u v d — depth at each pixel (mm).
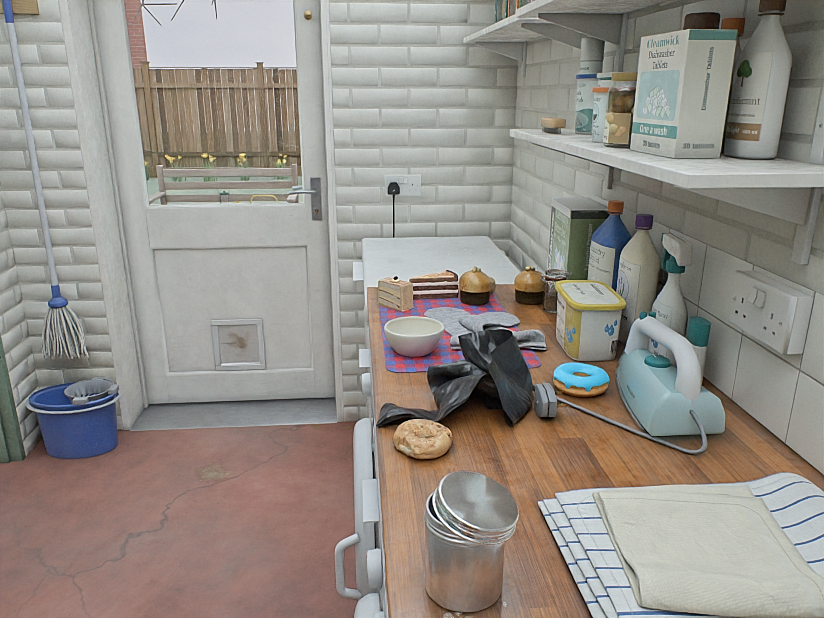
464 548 653
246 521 2305
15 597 1959
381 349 1368
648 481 908
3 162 2533
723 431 1012
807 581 670
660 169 871
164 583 2015
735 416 1089
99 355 2803
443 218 2745
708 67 936
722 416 1002
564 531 779
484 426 1056
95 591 1983
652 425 1001
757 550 732
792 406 984
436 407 1119
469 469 936
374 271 2189
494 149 2676
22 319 2707
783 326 943
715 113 958
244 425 2959
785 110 987
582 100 1495
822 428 919
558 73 2073
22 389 2686
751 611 652
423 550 771
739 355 1115
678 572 678
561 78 2042
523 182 2538
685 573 677
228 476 2573
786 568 702
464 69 2569
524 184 2524
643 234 1341
